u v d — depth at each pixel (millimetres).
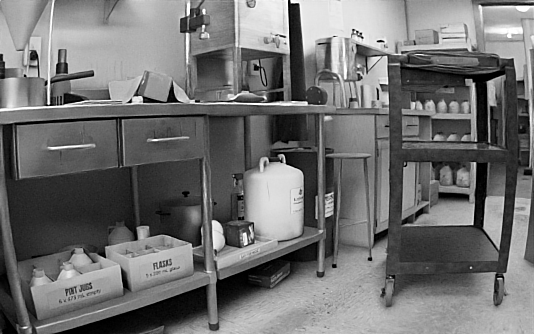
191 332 1543
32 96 1050
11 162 989
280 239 1922
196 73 2055
